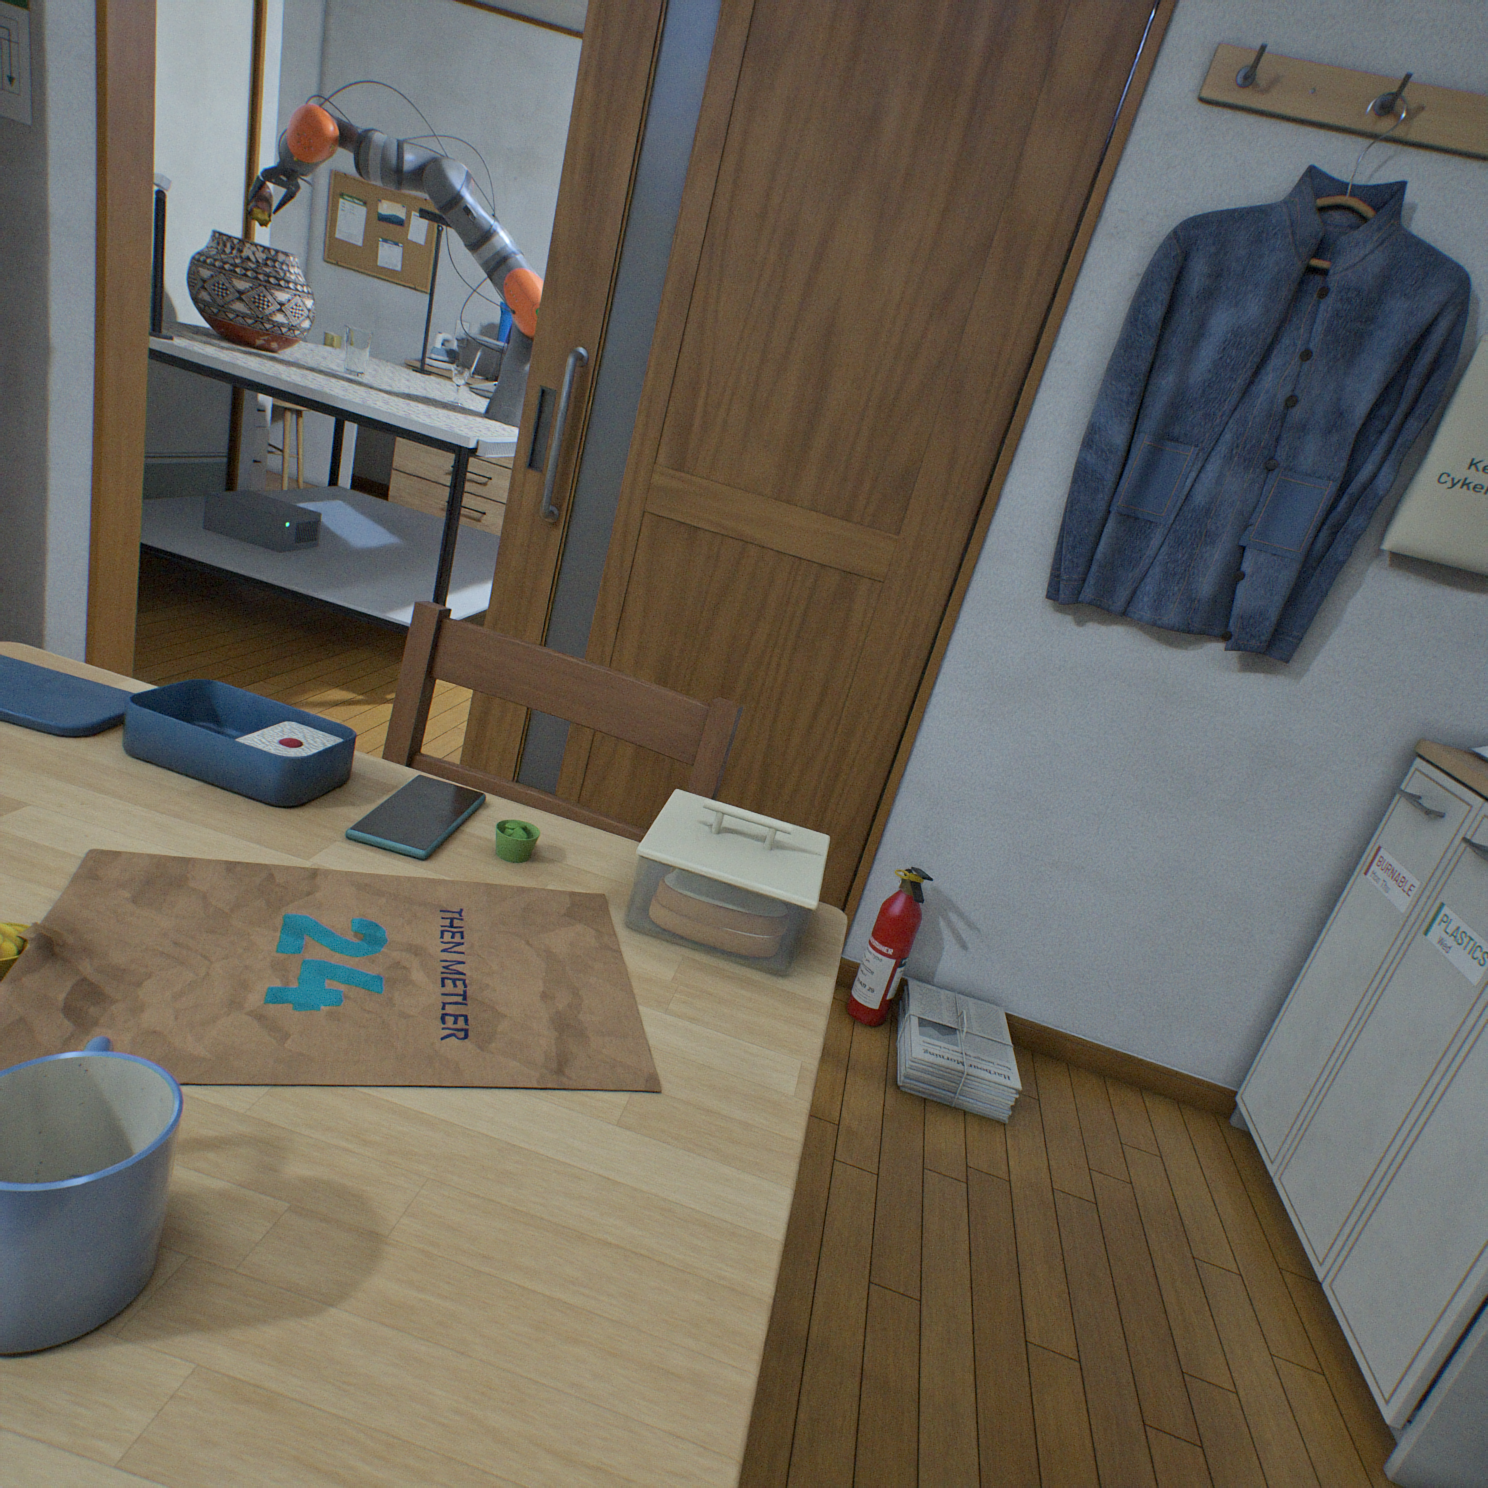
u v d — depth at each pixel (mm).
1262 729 1958
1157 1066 2187
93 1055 479
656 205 1907
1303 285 1719
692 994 807
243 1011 659
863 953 2243
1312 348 1702
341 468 5689
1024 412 1860
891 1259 1573
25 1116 474
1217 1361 1573
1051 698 2009
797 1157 668
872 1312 1474
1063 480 1891
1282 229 1671
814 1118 1826
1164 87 1701
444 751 2876
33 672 1003
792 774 2172
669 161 1883
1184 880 2068
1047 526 1918
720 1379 510
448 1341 491
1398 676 1891
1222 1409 1495
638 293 1956
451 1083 644
